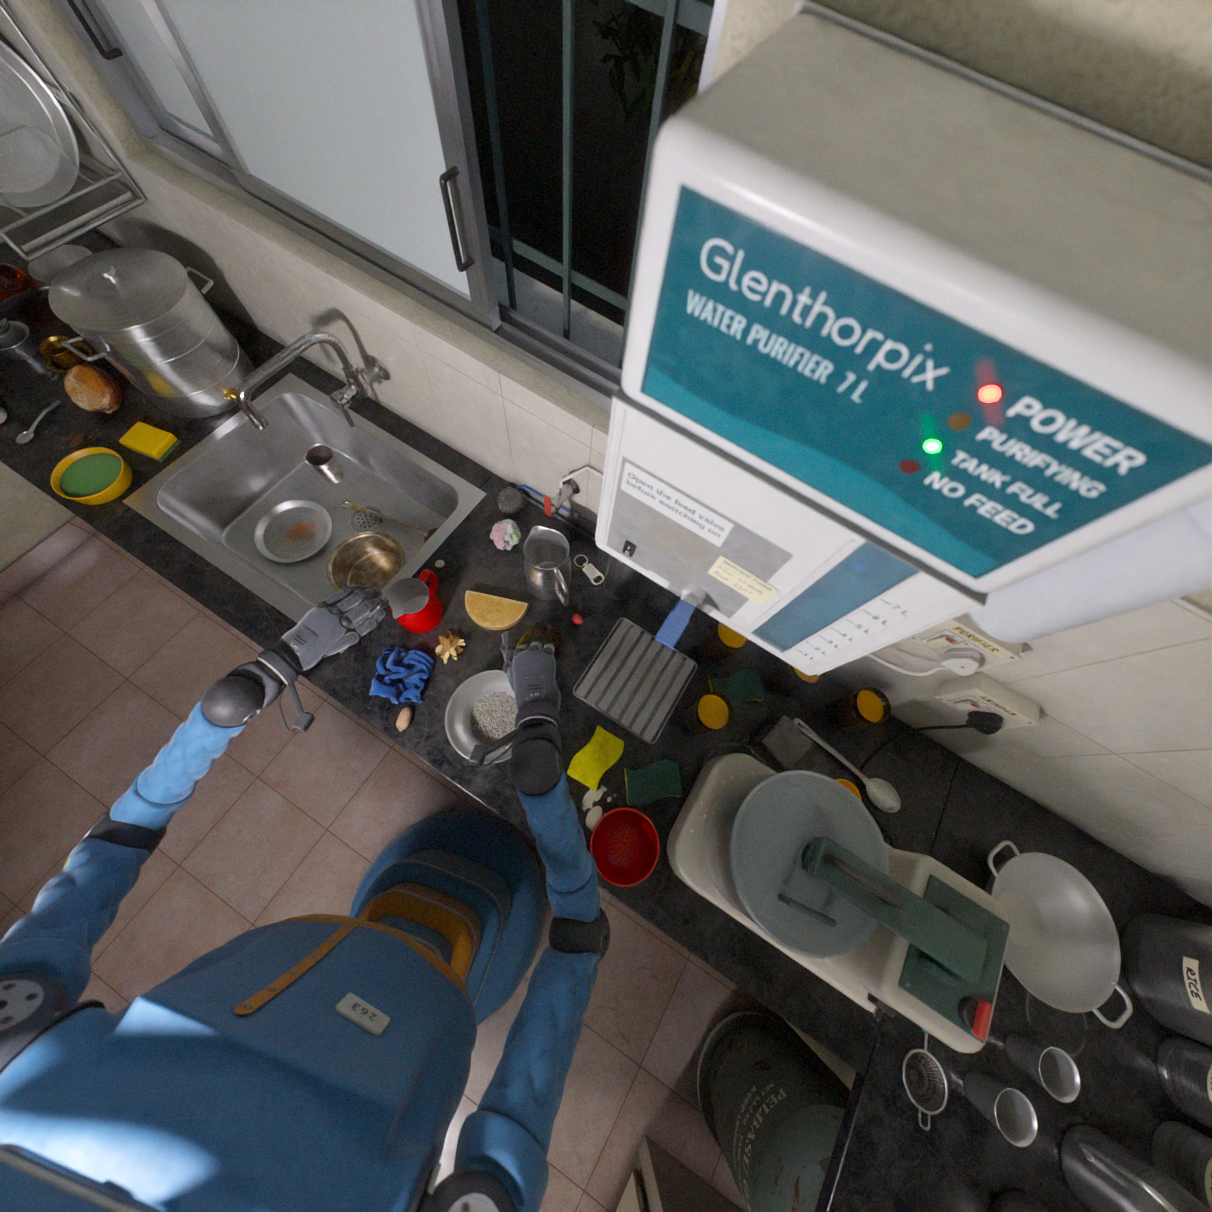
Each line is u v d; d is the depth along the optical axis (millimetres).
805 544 452
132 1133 398
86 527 1846
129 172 1003
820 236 253
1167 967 860
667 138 259
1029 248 241
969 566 367
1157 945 888
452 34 522
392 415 1229
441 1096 578
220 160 948
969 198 253
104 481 1061
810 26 311
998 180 263
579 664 1037
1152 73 285
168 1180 388
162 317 966
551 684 736
